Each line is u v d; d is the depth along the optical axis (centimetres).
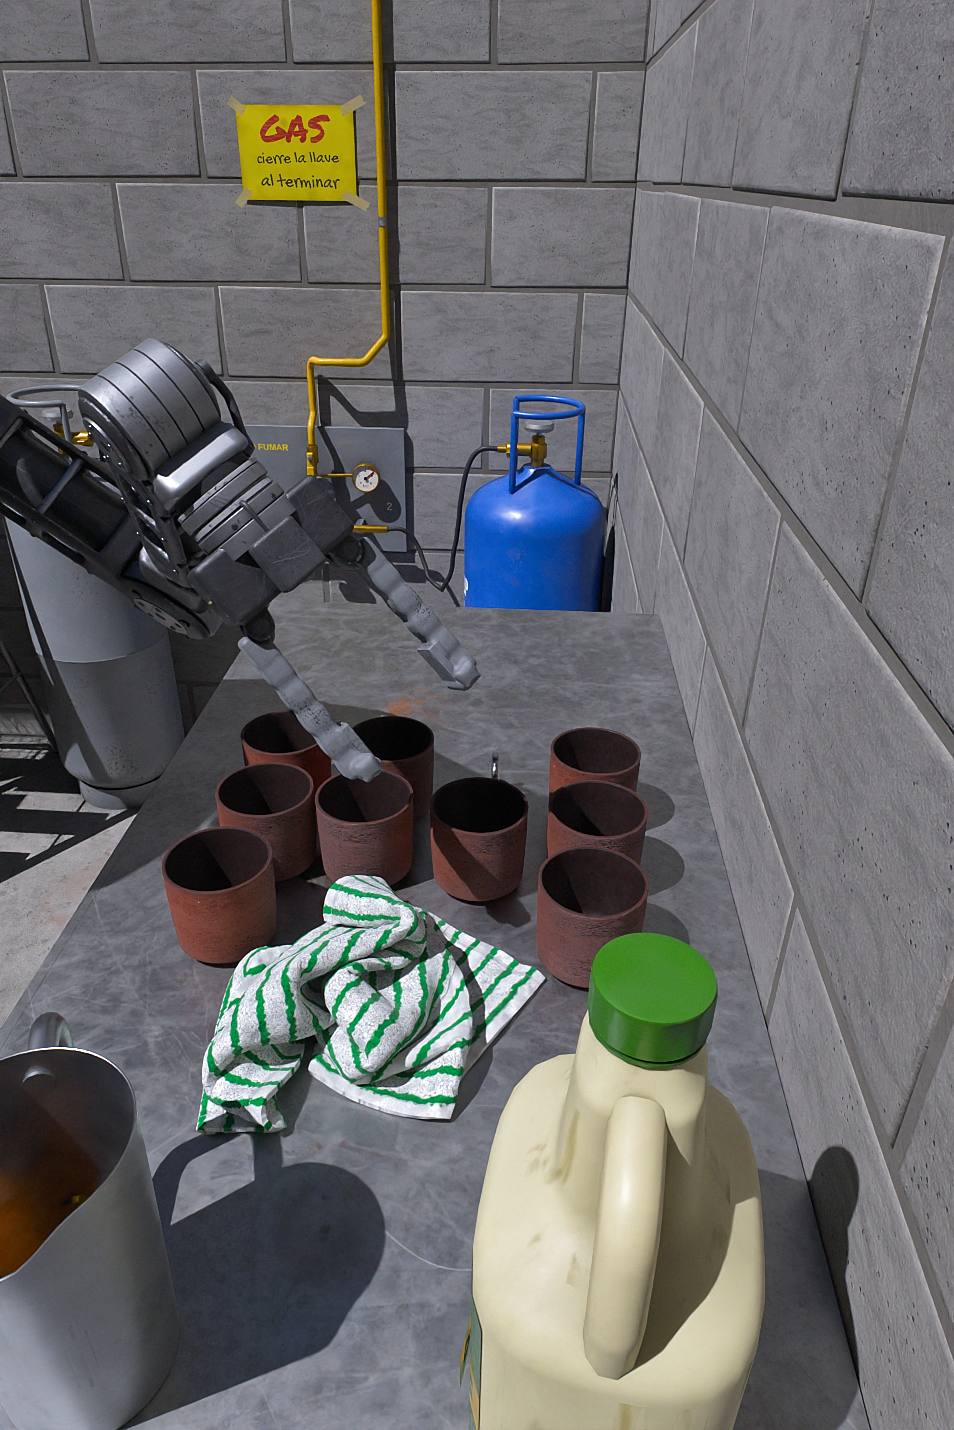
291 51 185.9
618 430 210.6
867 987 49.6
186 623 84.3
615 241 198.2
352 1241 54.5
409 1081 63.4
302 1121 61.4
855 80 58.0
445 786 81.1
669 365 133.4
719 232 100.6
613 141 189.4
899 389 48.8
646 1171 31.1
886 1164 46.6
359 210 198.7
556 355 210.2
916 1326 42.3
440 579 238.4
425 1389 47.9
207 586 57.5
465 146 191.6
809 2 68.6
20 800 244.0
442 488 226.8
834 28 62.3
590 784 82.0
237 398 219.7
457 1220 55.7
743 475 84.4
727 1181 38.5
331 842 78.3
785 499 69.7
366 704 109.7
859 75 57.6
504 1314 35.2
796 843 63.3
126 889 81.1
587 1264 35.1
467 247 200.8
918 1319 42.1
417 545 228.5
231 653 253.1
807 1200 56.9
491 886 78.3
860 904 51.2
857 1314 49.2
